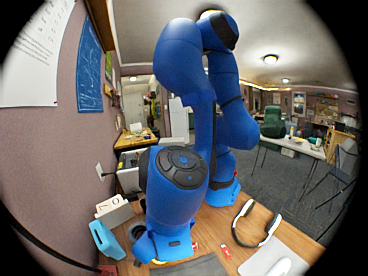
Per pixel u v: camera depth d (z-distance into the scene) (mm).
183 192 96
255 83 4040
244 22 702
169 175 102
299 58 871
